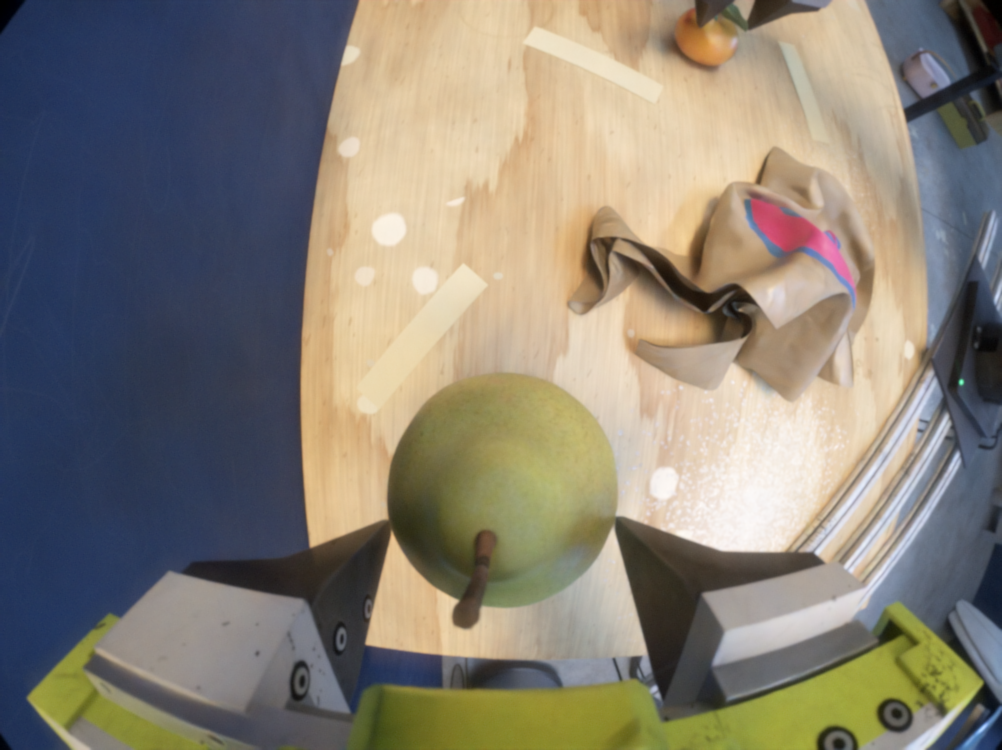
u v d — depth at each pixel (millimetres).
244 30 139
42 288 74
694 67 261
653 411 291
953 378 257
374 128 268
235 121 161
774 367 251
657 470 296
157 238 129
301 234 266
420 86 264
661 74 263
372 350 286
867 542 286
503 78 264
